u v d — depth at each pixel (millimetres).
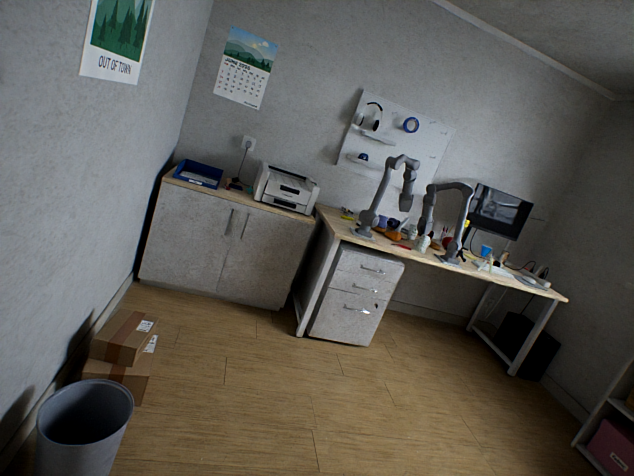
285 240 2137
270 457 1333
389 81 2398
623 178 2556
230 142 2320
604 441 1963
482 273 2254
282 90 2281
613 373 2276
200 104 2212
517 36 2417
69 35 701
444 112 2547
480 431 1909
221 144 2313
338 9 2194
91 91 866
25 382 994
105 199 1207
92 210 1115
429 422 1833
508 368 2745
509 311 2913
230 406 1489
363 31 2264
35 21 590
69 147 839
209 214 1994
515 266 3140
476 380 2402
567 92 2691
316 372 1893
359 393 1855
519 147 2761
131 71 1085
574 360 2520
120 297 1880
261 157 2391
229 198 1985
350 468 1410
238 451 1311
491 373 2571
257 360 1818
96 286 1412
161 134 1750
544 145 2800
